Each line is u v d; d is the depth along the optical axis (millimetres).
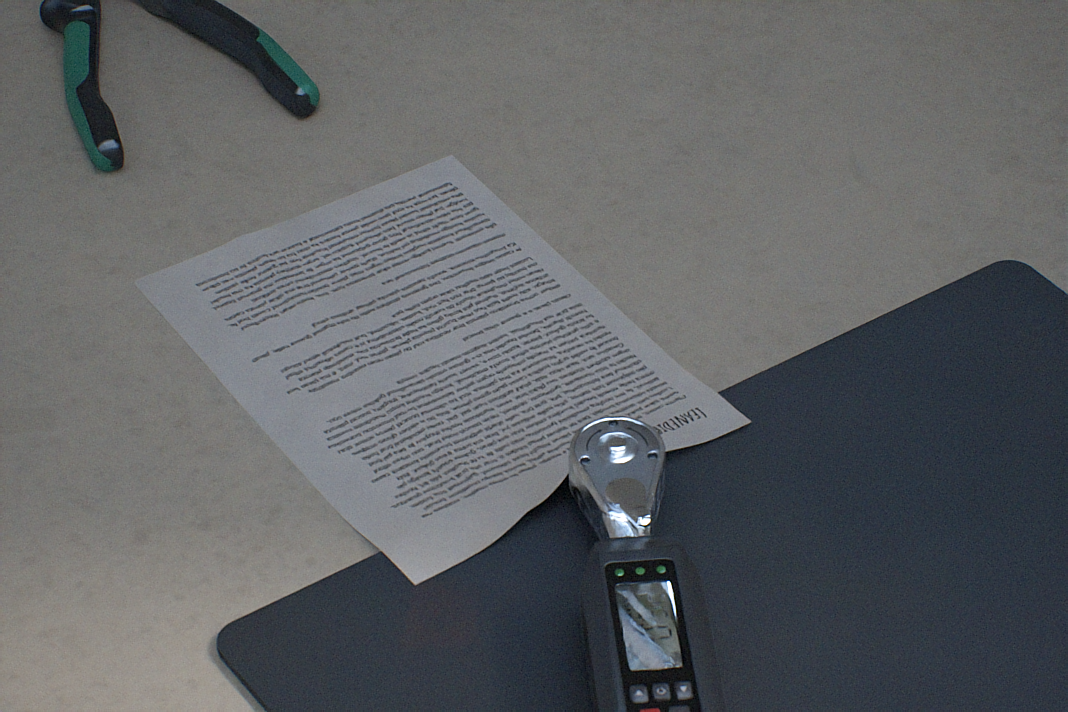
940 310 1219
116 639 1092
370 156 1306
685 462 1153
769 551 1117
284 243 1260
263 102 1336
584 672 1072
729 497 1139
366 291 1236
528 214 1274
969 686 1066
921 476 1146
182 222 1273
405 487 1149
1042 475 1146
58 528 1136
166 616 1101
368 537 1126
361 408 1183
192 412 1183
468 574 1109
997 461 1152
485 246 1258
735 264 1248
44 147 1313
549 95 1337
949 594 1099
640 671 1027
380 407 1183
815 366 1194
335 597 1101
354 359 1203
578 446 1115
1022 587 1102
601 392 1188
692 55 1359
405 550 1118
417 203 1279
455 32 1374
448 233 1264
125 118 1328
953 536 1122
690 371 1198
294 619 1093
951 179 1289
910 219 1269
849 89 1338
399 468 1157
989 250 1253
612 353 1206
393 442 1168
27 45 1370
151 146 1312
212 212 1277
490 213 1274
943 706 1059
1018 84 1339
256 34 1342
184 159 1305
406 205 1278
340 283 1240
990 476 1146
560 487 1144
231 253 1255
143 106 1334
